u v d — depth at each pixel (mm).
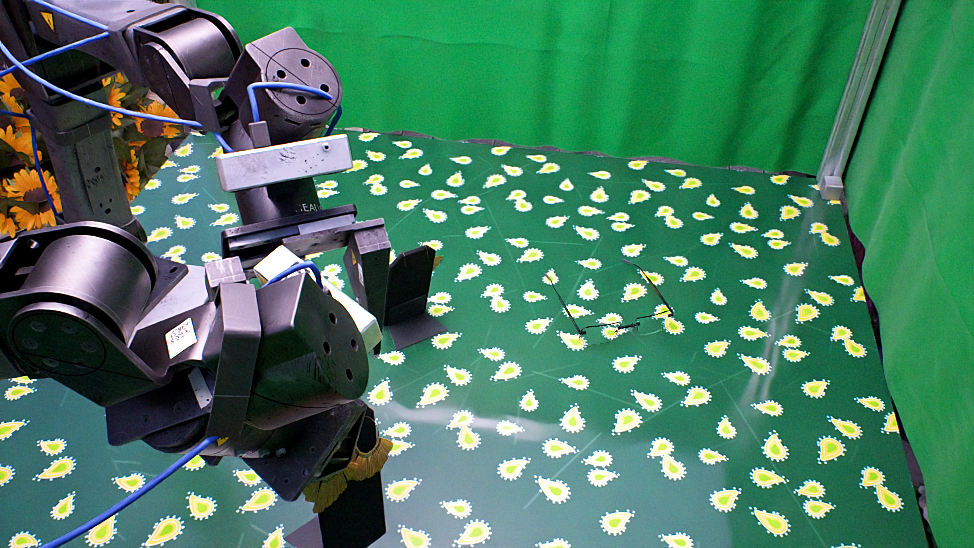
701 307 1138
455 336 1088
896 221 1089
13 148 1749
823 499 909
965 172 897
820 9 1213
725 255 1224
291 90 596
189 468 925
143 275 442
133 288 431
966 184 887
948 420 886
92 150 898
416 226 1263
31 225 1764
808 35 1240
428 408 996
